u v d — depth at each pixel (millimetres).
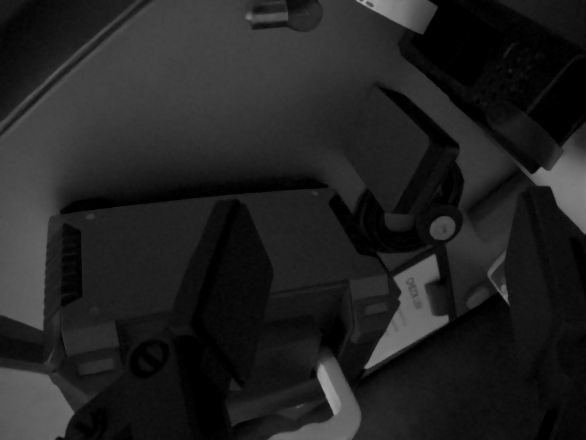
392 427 745
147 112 242
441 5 264
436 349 771
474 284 641
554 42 191
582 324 71
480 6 223
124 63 213
